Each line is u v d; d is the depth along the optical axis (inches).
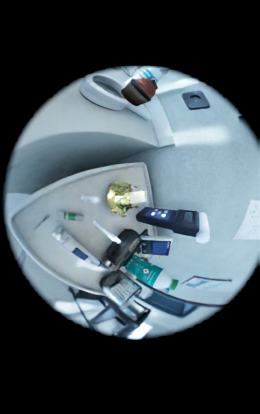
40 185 4.66
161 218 8.02
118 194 5.99
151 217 8.70
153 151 10.23
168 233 15.95
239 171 3.38
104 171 5.60
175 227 6.66
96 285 5.00
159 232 17.68
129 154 11.44
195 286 18.24
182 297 22.68
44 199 2.53
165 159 9.81
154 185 13.08
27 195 6.08
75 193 4.42
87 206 5.28
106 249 6.74
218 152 4.66
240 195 4.14
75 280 3.30
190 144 6.61
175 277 26.15
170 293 30.04
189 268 16.46
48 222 2.74
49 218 2.83
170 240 8.74
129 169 8.61
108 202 5.81
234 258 5.09
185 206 11.03
